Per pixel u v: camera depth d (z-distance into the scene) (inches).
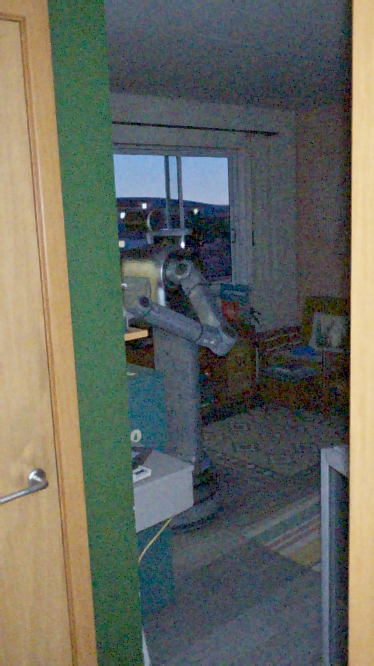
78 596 67.87
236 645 98.90
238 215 219.61
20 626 64.32
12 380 60.69
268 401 203.59
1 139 57.31
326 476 85.95
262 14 109.20
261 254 216.21
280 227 230.39
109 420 68.72
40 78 58.42
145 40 122.89
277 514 140.05
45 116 59.17
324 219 225.68
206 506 135.30
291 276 237.60
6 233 58.63
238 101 199.65
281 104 209.30
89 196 63.94
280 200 228.75
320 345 199.14
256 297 226.06
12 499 59.49
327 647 90.59
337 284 226.83
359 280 34.59
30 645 65.36
